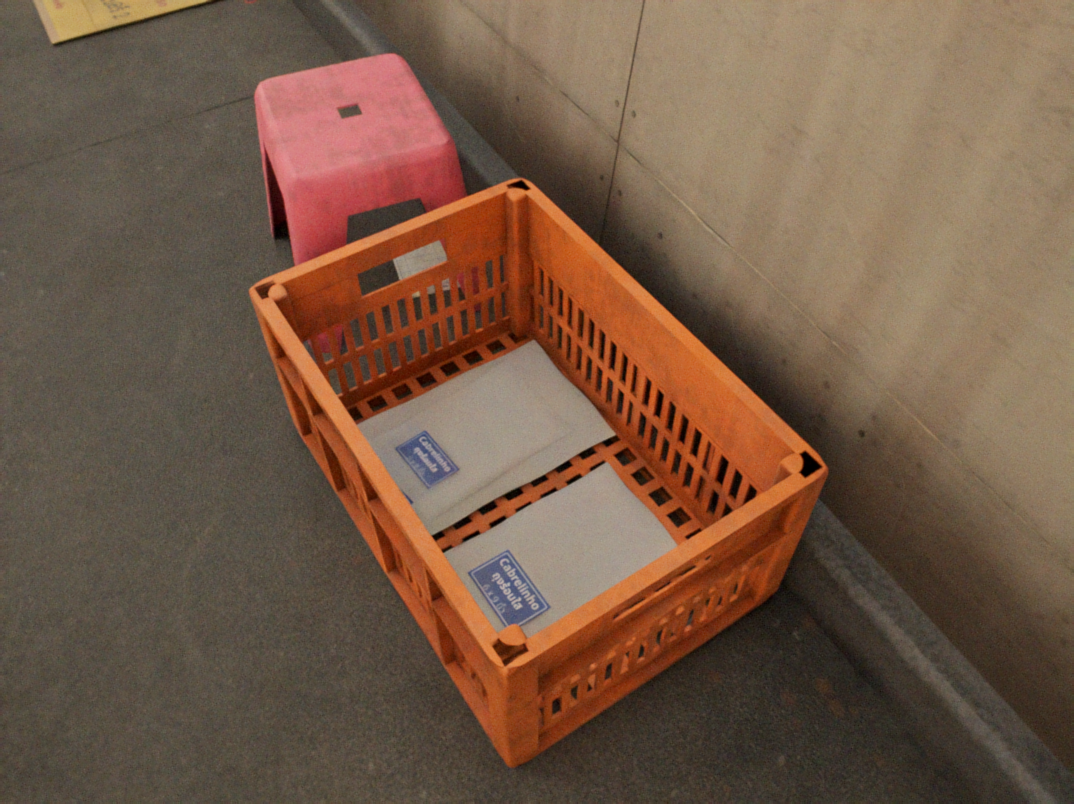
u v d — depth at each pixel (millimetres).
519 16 1124
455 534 998
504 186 1027
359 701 891
